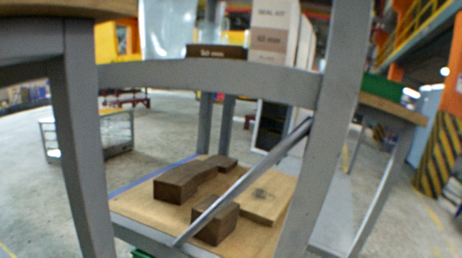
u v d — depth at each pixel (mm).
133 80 310
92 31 178
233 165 812
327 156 230
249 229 528
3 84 246
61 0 116
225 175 768
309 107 218
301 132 243
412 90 7122
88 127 237
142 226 518
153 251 505
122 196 622
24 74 214
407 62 3679
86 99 218
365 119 1568
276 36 218
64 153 251
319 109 208
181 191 564
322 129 218
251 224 544
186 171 628
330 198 1431
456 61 1287
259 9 203
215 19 596
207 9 581
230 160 820
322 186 252
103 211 315
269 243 492
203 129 870
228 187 694
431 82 4463
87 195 280
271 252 469
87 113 227
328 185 247
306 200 272
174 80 281
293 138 252
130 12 170
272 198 607
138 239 511
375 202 757
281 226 546
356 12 126
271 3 192
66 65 180
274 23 208
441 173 2182
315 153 236
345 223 1191
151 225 521
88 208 290
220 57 295
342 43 155
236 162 831
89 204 288
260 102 2339
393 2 3312
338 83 181
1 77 241
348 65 165
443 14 1226
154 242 487
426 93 3043
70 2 123
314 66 721
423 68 3419
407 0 2974
